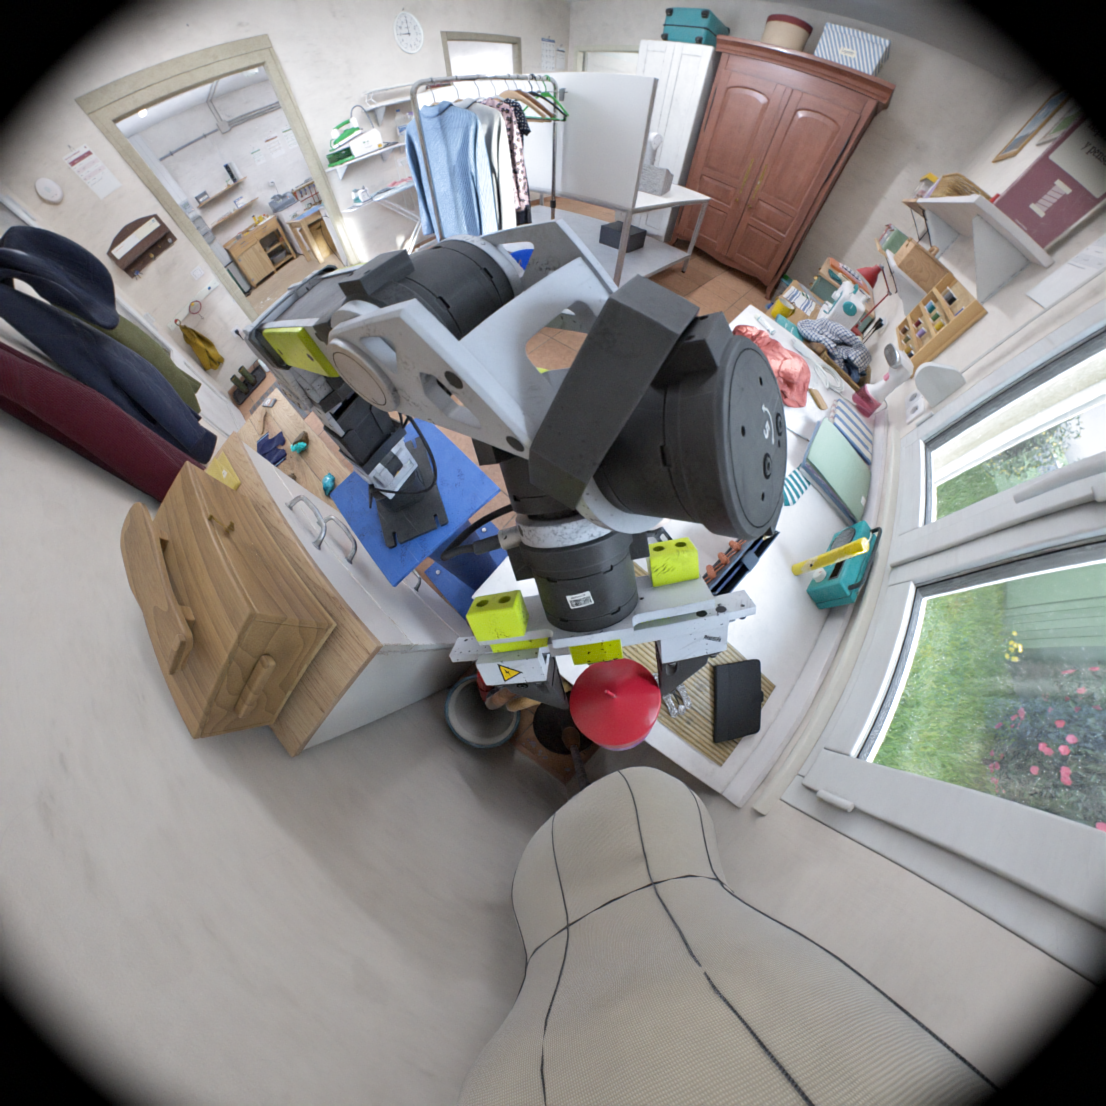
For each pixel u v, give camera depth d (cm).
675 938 11.1
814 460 58.1
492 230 95.0
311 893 17.4
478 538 100.5
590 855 28.2
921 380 38.4
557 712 129.2
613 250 182.6
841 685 39.9
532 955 17.2
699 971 6.9
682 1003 5.2
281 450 108.6
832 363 77.9
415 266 8.7
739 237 169.7
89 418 16.1
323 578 41.1
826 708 39.1
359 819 36.0
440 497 60.1
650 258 181.4
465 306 9.9
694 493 7.8
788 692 51.2
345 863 25.7
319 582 40.6
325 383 23.2
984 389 20.8
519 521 17.0
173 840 9.5
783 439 9.3
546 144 81.0
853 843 17.5
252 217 157.3
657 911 15.6
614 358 7.0
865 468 59.1
